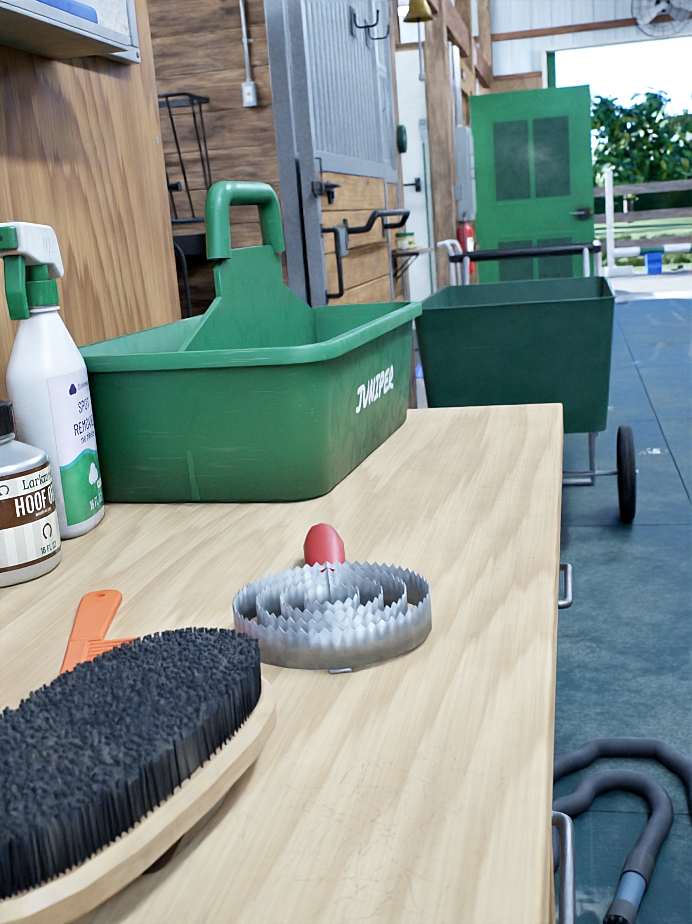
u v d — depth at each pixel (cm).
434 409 126.3
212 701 40.3
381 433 107.1
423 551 73.3
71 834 33.4
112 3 111.0
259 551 76.2
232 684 41.9
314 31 338.7
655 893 172.6
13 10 78.5
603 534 360.5
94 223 108.0
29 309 81.7
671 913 167.5
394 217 515.1
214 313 94.2
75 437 82.5
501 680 52.3
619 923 164.8
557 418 115.2
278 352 83.5
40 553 73.6
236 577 70.9
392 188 511.2
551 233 916.6
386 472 96.9
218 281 95.7
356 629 54.1
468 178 781.9
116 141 113.8
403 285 532.4
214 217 94.8
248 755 41.4
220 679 42.0
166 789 37.2
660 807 190.0
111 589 68.6
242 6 517.9
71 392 82.0
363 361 97.4
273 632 54.9
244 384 86.0
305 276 336.1
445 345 337.9
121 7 113.2
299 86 319.6
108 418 90.3
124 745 37.4
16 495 71.8
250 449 87.8
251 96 524.5
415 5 506.9
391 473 96.4
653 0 1179.3
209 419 87.9
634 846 181.5
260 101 529.4
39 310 81.5
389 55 509.7
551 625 58.8
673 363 715.3
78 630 61.8
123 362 87.2
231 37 525.3
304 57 317.5
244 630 56.6
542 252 439.4
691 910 167.8
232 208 544.2
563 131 896.4
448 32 822.4
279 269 110.8
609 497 404.8
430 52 747.1
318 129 338.2
